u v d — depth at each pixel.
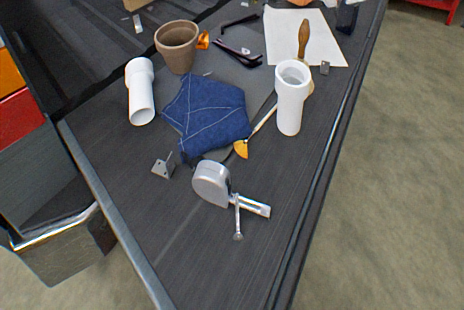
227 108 0.481
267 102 0.520
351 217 1.073
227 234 0.334
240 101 0.500
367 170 1.234
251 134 0.452
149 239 0.333
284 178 0.391
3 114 0.406
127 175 0.405
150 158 0.428
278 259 0.311
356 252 0.976
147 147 0.446
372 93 1.645
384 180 1.192
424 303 0.856
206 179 0.341
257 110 0.500
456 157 1.269
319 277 0.921
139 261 0.321
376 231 1.028
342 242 1.003
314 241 1.010
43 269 0.502
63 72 0.627
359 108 1.548
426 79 1.729
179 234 0.336
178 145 0.431
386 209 1.092
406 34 2.188
